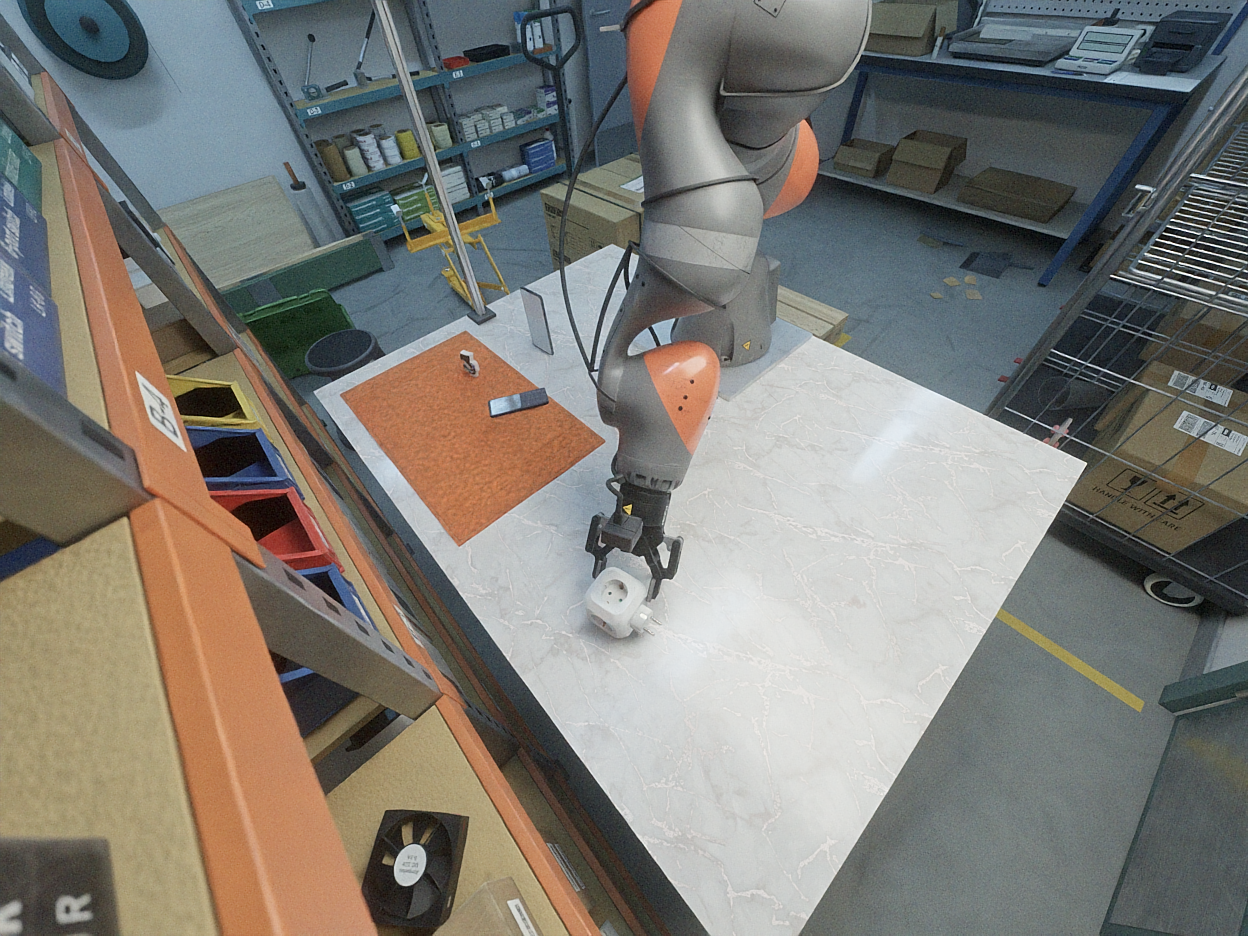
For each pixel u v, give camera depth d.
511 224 3.537
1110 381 1.779
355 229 3.127
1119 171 2.129
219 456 0.732
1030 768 1.209
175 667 0.170
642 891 1.030
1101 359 1.891
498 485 0.887
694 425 0.594
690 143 0.457
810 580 0.729
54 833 0.140
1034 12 2.503
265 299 2.812
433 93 3.169
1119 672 1.337
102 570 0.199
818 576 0.733
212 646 0.182
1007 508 0.787
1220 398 1.456
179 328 0.982
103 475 0.205
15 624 0.185
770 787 0.565
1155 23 2.256
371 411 1.046
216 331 0.974
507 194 3.922
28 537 0.232
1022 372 1.347
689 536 0.794
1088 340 1.971
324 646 0.359
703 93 0.446
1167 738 1.229
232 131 2.654
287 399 1.519
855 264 2.849
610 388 0.598
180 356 1.009
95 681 0.169
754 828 0.541
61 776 0.149
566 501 0.857
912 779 1.212
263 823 0.143
